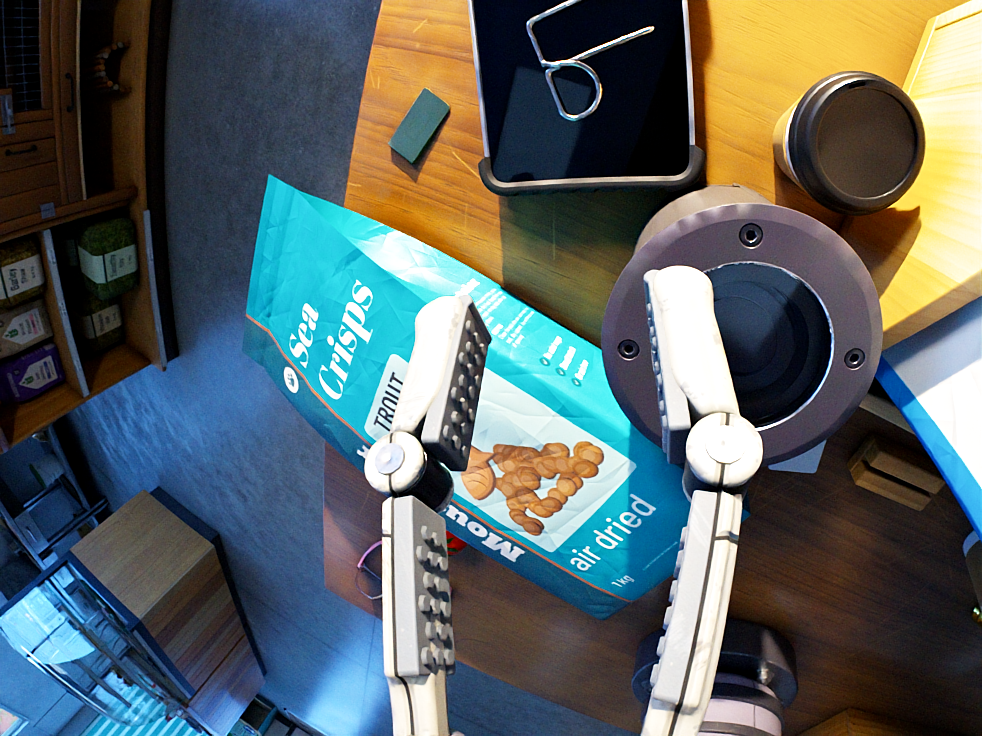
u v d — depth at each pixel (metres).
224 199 1.305
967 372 0.135
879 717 0.445
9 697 2.979
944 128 0.151
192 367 1.791
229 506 2.280
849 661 0.419
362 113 0.326
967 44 0.135
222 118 1.165
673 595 0.060
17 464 2.898
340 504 0.576
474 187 0.327
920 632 0.367
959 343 0.144
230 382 1.725
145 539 2.295
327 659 2.964
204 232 1.401
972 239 0.124
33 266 1.061
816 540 0.364
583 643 0.548
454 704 2.555
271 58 1.028
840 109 0.148
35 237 1.061
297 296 0.349
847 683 0.438
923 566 0.333
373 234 0.339
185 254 1.487
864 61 0.201
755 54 0.224
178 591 2.211
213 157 1.243
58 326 1.241
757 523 0.377
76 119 0.940
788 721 0.510
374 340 0.315
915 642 0.375
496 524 0.349
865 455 0.299
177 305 1.639
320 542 2.056
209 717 2.984
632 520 0.303
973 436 0.126
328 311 0.329
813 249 0.145
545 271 0.340
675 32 0.209
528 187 0.277
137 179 1.246
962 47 0.139
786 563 0.386
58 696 3.713
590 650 0.552
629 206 0.298
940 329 0.159
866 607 0.377
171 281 1.588
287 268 0.350
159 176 1.331
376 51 0.298
